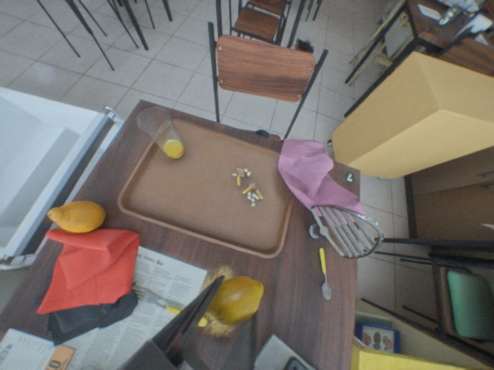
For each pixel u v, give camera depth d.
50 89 1.148
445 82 0.651
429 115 0.616
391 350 0.622
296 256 0.340
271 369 0.264
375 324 0.664
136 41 1.436
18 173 0.637
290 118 1.440
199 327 0.274
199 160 0.366
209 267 0.307
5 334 0.227
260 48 0.442
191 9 1.719
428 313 1.106
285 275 0.325
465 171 0.987
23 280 0.251
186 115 0.401
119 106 1.199
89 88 1.205
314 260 0.343
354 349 0.361
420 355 0.554
